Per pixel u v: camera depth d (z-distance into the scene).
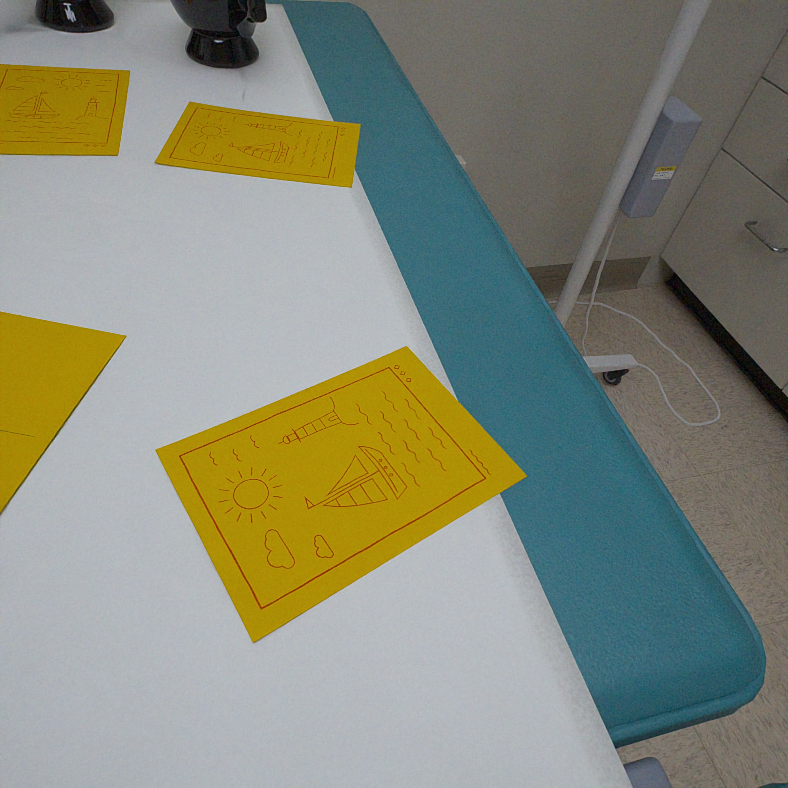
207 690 0.214
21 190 0.400
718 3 1.131
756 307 1.345
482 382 0.329
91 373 0.302
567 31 1.093
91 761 0.198
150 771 0.197
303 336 0.338
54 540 0.245
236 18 0.517
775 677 1.001
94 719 0.205
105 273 0.355
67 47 0.551
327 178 0.452
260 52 0.594
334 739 0.208
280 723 0.209
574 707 0.223
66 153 0.434
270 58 0.587
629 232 1.523
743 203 1.345
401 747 0.208
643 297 1.656
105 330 0.325
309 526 0.259
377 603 0.240
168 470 0.269
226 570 0.242
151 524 0.253
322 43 0.628
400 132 0.516
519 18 1.053
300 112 0.520
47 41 0.554
